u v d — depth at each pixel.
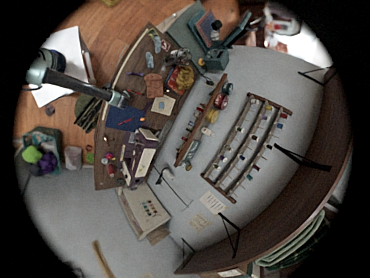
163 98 0.647
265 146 0.398
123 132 0.565
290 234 0.104
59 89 0.208
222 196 0.550
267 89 0.419
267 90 0.420
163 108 0.699
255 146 0.468
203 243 0.546
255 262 0.131
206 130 0.599
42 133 0.298
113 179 0.676
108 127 0.468
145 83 0.491
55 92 0.195
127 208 0.797
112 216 0.659
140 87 0.485
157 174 0.973
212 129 0.655
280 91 0.363
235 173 0.525
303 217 0.102
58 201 0.337
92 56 0.460
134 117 0.563
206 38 0.402
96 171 0.519
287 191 0.275
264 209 0.365
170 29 0.319
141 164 0.509
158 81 0.477
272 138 0.405
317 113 0.203
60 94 0.226
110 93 0.207
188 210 0.692
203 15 0.274
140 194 0.859
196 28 0.333
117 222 0.635
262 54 0.403
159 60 0.452
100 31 0.337
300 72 0.238
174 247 0.654
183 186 0.753
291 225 0.127
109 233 0.485
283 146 0.359
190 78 0.575
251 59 0.467
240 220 0.438
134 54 0.340
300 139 0.289
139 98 0.523
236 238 0.356
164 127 0.813
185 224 0.688
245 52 0.490
